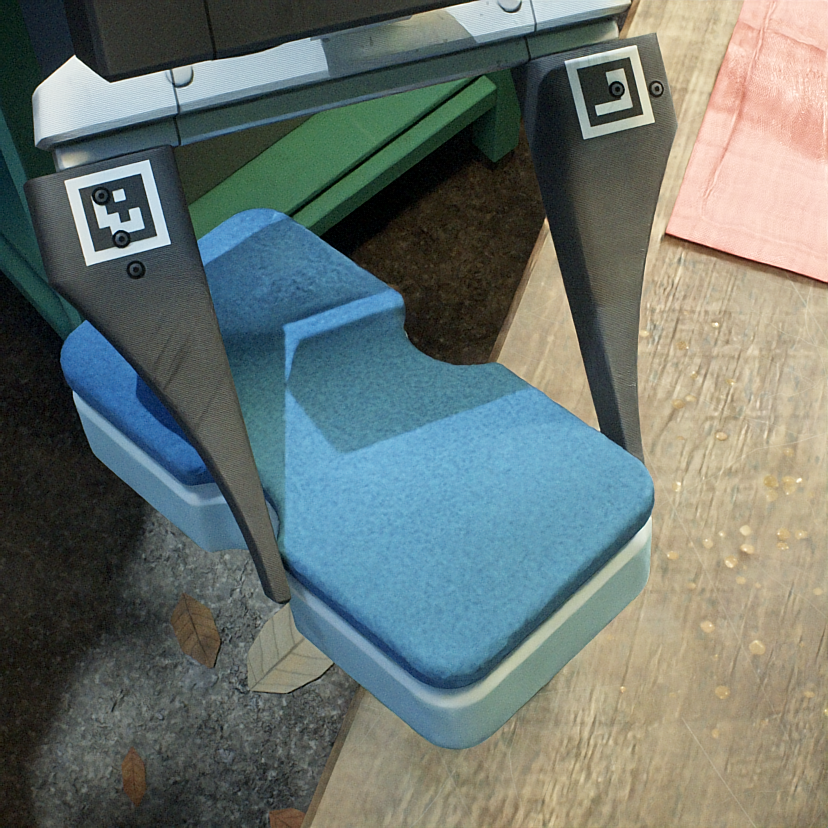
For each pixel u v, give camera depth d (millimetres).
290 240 439
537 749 493
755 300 558
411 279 1444
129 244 357
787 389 545
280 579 374
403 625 365
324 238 1458
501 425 399
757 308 557
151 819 1246
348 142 1323
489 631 364
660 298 557
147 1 288
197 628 1307
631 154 393
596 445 394
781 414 541
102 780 1257
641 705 500
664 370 546
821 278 560
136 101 354
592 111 389
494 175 1491
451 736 380
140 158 357
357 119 1332
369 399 405
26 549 1331
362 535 381
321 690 1293
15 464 1360
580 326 405
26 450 1366
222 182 1304
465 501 385
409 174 1488
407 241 1460
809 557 521
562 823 484
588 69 388
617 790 489
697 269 562
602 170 391
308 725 1281
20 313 1418
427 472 391
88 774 1258
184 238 361
